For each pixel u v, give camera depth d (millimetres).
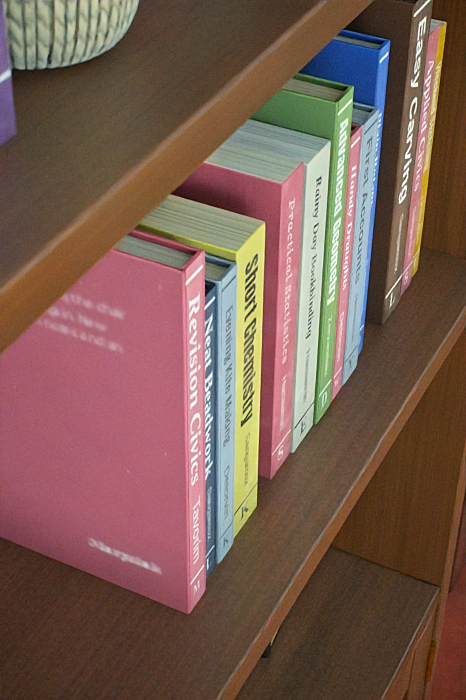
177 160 401
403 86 729
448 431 986
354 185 694
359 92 695
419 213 843
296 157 629
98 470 617
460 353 940
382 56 683
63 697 609
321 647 1034
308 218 647
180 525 611
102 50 428
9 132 390
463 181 860
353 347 783
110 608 651
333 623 1053
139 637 637
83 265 367
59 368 588
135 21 456
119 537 639
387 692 1005
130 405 580
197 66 430
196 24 455
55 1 401
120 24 425
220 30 451
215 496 642
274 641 1038
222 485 644
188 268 524
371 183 719
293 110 645
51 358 587
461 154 849
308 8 466
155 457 592
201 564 643
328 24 482
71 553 665
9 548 681
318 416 758
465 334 929
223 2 469
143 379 567
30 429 623
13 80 421
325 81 650
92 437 605
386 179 769
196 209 602
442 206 878
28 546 679
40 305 352
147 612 649
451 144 849
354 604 1069
